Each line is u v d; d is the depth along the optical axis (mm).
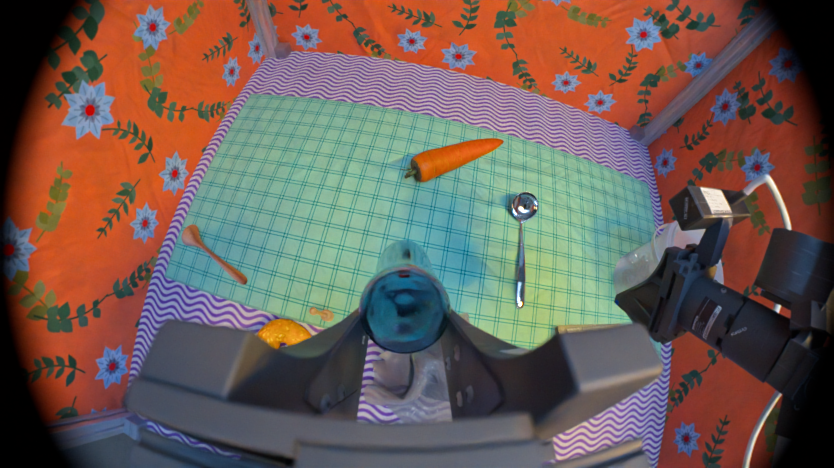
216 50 497
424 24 609
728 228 172
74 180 251
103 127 284
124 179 359
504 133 678
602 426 470
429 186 604
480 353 79
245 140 601
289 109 641
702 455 336
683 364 485
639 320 266
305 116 637
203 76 491
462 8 548
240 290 492
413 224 573
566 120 728
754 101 346
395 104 674
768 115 315
